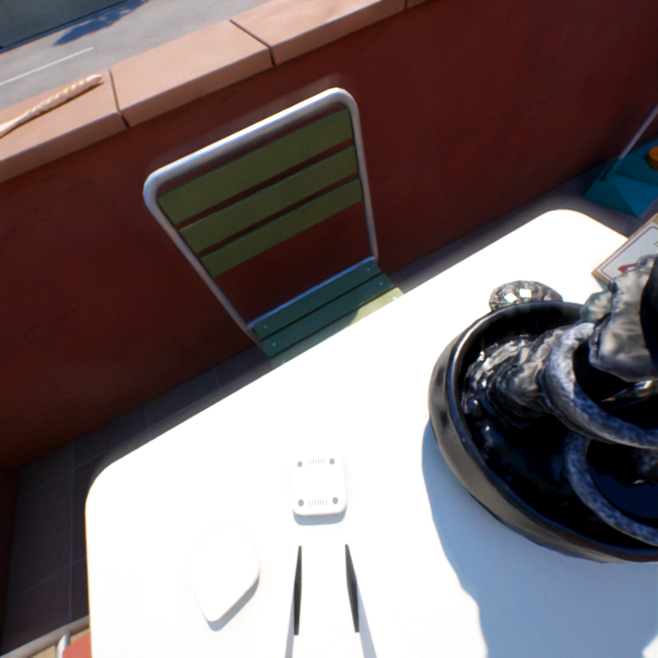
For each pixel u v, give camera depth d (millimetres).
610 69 983
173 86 505
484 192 1191
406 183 953
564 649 223
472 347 322
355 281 802
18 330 730
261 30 577
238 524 304
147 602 284
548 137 1109
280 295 1096
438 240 1310
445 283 407
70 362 882
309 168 612
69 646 510
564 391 142
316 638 250
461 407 241
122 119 507
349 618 253
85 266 685
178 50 609
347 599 259
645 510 164
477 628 236
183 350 1082
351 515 290
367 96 684
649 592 230
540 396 171
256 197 601
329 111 670
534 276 388
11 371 811
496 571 251
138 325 893
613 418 132
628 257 334
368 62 630
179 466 345
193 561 281
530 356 180
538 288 373
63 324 774
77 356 877
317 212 684
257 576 272
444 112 813
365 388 352
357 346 382
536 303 259
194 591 282
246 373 1217
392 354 368
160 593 286
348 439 326
